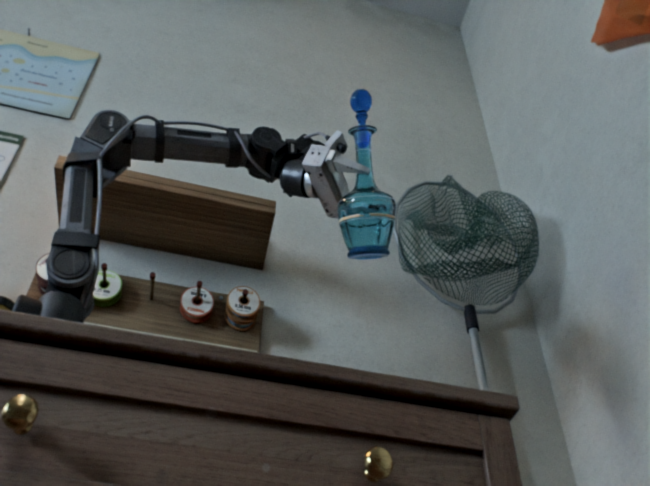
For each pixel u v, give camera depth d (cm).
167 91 176.9
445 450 76.3
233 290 130.1
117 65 178.6
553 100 164.9
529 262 158.4
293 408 73.7
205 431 69.9
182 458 67.3
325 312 141.1
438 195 171.3
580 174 146.3
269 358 75.7
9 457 62.8
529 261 164.1
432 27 245.2
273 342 132.4
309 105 190.4
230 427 71.0
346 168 103.5
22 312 78.5
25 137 151.5
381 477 68.1
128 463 65.5
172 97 175.8
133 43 187.3
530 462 130.0
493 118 202.8
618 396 120.7
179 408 70.7
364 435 74.5
